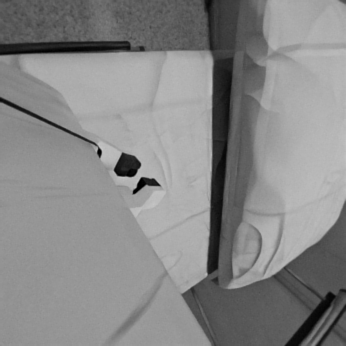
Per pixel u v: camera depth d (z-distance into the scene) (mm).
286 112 152
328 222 287
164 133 206
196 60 186
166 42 763
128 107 173
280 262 269
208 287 1025
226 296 949
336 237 574
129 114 177
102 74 148
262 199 203
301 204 209
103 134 172
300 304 820
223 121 245
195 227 316
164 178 234
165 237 285
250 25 141
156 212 252
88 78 144
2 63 72
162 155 217
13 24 520
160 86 179
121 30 665
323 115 150
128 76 159
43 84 86
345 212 523
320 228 270
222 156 274
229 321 827
